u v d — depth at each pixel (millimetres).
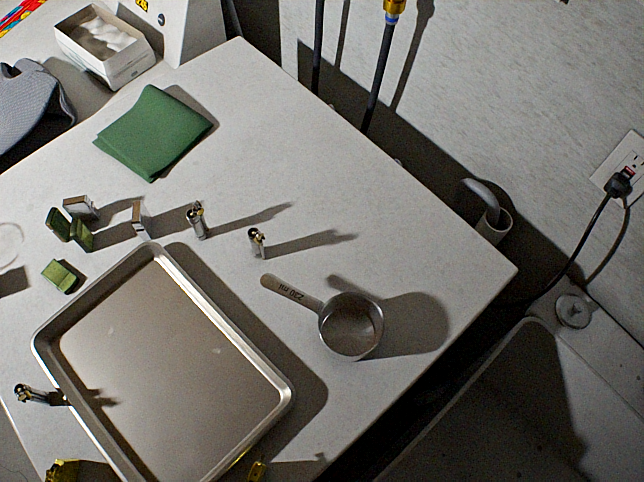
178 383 517
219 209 640
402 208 654
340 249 617
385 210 651
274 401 513
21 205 630
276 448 488
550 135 610
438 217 649
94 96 827
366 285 592
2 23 953
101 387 508
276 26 997
